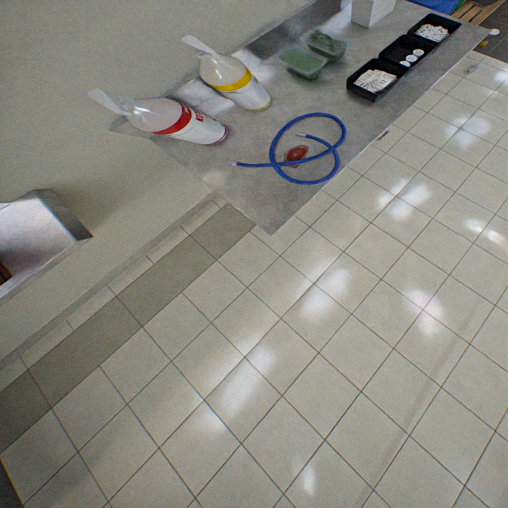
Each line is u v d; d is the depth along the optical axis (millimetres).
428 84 608
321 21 726
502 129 1460
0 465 932
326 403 962
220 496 868
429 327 1053
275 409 962
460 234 1212
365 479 868
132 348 1075
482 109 1530
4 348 928
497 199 1279
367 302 1105
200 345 1067
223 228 1286
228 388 998
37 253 428
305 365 1018
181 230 1292
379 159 1416
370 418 937
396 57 650
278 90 625
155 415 973
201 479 889
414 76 622
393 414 939
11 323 824
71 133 454
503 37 1797
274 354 1039
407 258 1177
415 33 668
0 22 284
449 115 1523
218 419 958
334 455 898
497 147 1410
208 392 996
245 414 960
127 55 418
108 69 413
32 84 352
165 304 1144
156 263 1226
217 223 1299
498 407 932
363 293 1122
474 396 949
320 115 576
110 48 390
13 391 1030
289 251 1219
